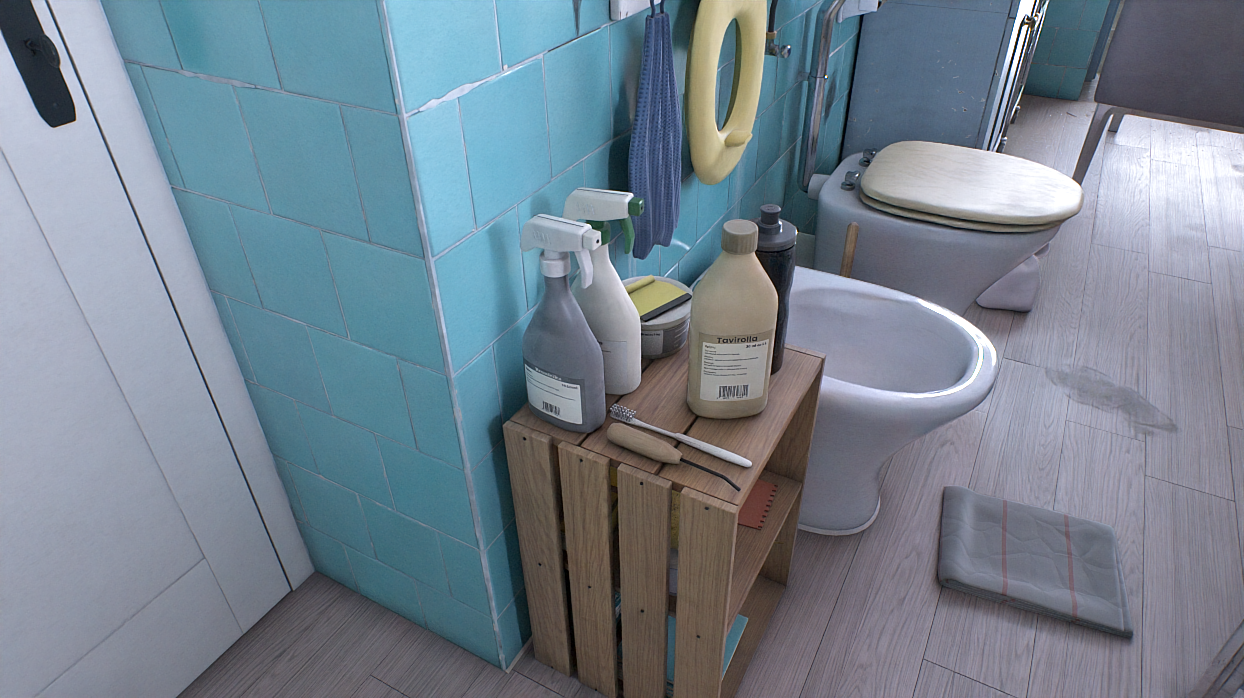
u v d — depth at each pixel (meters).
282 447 1.209
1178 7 2.262
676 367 1.059
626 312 0.947
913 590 1.357
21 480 0.920
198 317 1.063
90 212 0.903
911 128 2.172
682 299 1.070
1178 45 2.302
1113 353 1.907
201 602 1.201
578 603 1.102
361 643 1.288
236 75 0.805
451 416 0.939
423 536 1.136
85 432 0.972
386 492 1.121
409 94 0.719
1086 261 2.272
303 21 0.720
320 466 1.180
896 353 1.427
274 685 1.230
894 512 1.503
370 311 0.908
